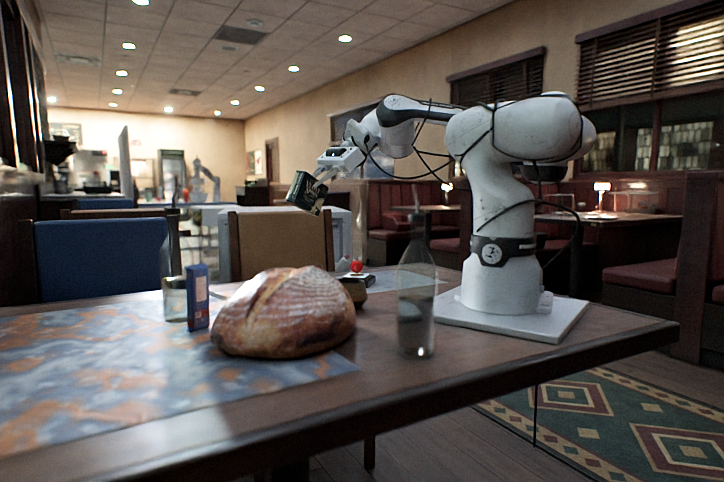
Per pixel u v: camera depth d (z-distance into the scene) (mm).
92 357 680
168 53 6869
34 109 4312
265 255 1821
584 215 3672
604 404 2114
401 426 548
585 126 961
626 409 2070
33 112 4310
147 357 677
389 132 1236
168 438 463
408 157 6740
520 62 4939
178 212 811
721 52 3359
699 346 2585
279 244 1842
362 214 5705
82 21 5579
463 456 1716
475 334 776
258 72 7981
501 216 836
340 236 2168
